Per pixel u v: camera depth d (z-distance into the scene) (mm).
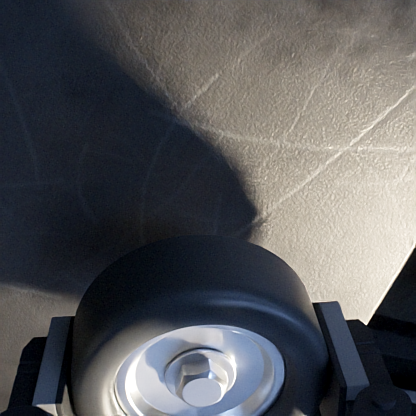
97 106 168
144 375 164
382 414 140
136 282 152
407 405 142
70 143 172
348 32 165
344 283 205
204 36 162
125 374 159
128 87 166
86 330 153
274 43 165
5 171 174
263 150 179
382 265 203
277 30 163
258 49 165
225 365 163
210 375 159
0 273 190
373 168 185
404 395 145
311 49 166
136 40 161
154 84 167
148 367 163
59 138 171
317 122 177
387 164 185
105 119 170
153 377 165
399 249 201
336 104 175
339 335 168
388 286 207
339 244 197
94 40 159
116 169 177
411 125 180
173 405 170
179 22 159
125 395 162
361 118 177
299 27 163
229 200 186
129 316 146
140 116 170
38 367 166
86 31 158
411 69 172
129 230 187
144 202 183
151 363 162
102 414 158
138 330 146
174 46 162
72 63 162
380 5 162
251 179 183
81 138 172
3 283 191
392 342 1253
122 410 165
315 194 188
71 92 165
